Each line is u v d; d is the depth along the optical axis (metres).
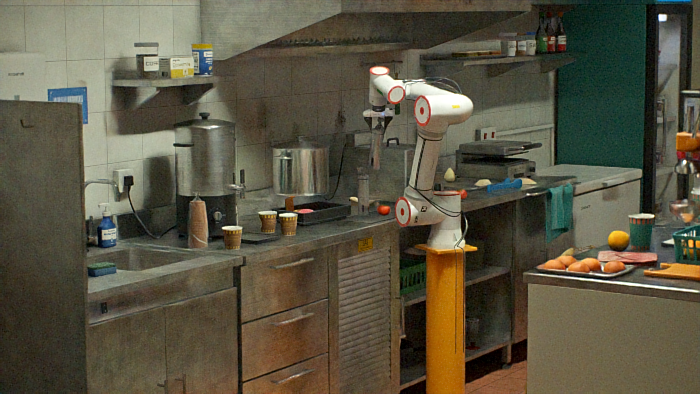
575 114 8.566
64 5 5.175
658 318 4.395
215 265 4.972
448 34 7.023
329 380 5.673
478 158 7.473
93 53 5.316
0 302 4.641
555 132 8.686
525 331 7.118
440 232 5.537
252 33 5.676
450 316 5.559
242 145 6.107
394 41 6.981
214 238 5.505
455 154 7.667
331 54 6.622
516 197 6.874
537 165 8.509
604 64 8.425
